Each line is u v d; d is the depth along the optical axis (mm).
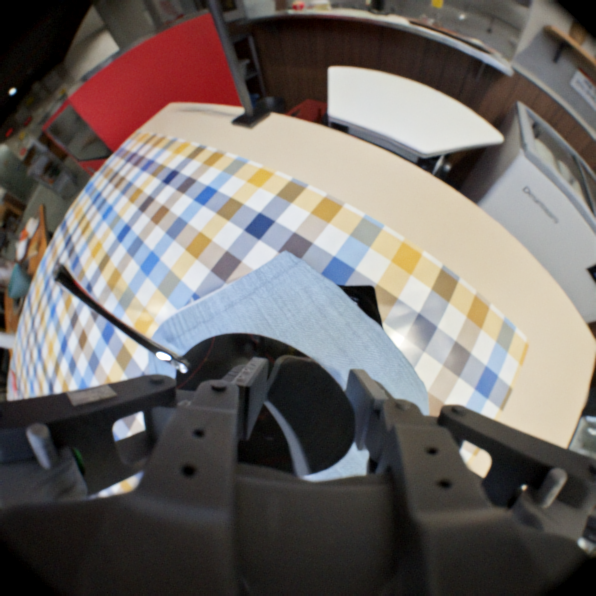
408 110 487
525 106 366
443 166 509
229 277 260
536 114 374
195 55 455
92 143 431
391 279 240
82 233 336
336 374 167
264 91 1297
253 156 313
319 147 304
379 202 267
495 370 197
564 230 346
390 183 274
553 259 453
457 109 489
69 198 1885
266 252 263
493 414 183
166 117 415
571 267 390
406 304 231
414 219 257
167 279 271
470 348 209
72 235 344
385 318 230
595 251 259
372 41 603
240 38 756
